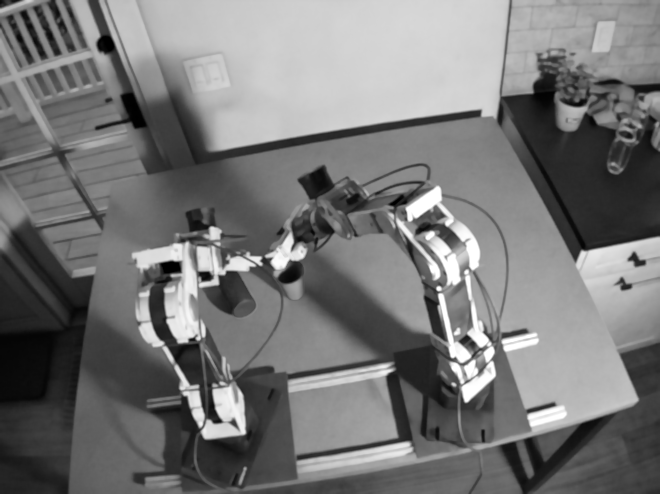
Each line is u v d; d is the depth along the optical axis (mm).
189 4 1244
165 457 970
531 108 1526
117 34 1271
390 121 1627
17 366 2161
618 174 1313
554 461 1323
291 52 1398
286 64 1426
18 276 1956
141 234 1374
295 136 1628
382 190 881
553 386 982
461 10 1348
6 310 2141
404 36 1398
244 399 1002
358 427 979
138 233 1378
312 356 1091
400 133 1527
